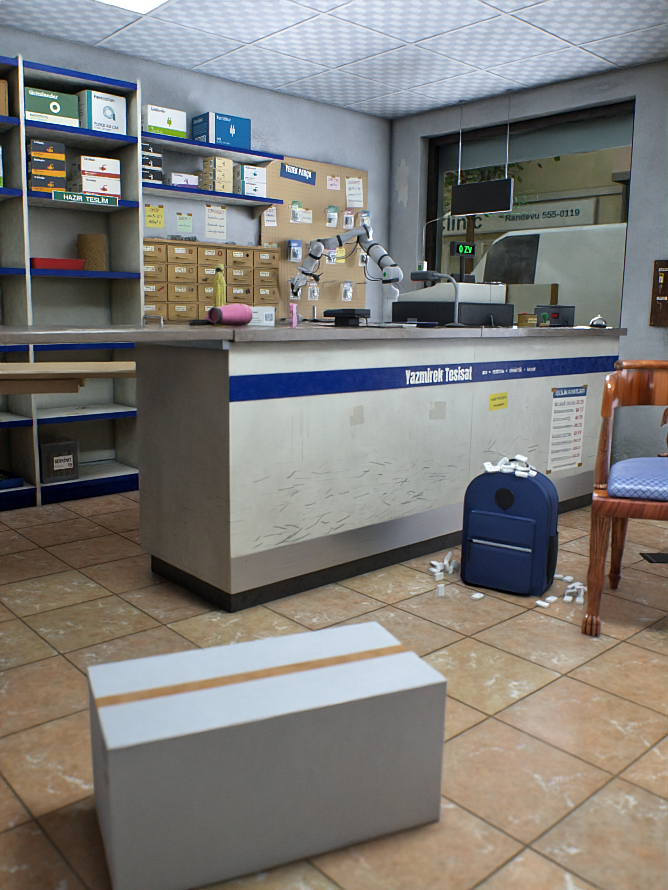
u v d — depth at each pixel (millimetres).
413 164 5390
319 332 2495
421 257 5499
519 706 1923
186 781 1247
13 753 1675
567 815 1500
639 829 1453
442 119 5156
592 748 1735
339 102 5057
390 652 1541
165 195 4351
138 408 2776
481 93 4773
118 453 4364
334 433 2645
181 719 1274
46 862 1341
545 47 3894
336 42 3900
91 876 1310
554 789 1582
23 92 3433
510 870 1344
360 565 2872
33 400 3678
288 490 2543
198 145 4189
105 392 4302
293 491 2558
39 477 3753
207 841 1282
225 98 4564
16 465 3934
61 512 3672
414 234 5455
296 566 2613
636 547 3259
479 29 3669
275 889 1293
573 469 3756
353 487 2745
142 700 1333
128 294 4076
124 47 3997
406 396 2864
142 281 3972
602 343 3773
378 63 4228
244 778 1289
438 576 2825
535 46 3885
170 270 4210
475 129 5069
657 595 2699
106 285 4214
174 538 2679
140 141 3849
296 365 2489
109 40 3888
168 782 1234
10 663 2104
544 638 2333
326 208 5148
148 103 4243
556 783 1603
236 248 4480
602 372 3813
